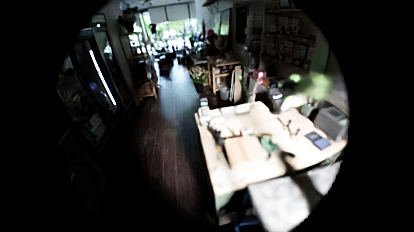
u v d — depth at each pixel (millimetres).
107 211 1231
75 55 1272
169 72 5339
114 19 2382
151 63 3651
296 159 601
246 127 806
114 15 2386
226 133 809
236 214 1079
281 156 627
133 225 1124
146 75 3025
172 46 6913
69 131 1096
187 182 1490
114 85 2190
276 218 399
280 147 675
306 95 326
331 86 246
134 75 2954
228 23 2921
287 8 1121
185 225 1121
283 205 431
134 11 5438
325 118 684
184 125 2369
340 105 714
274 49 1557
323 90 271
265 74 1761
